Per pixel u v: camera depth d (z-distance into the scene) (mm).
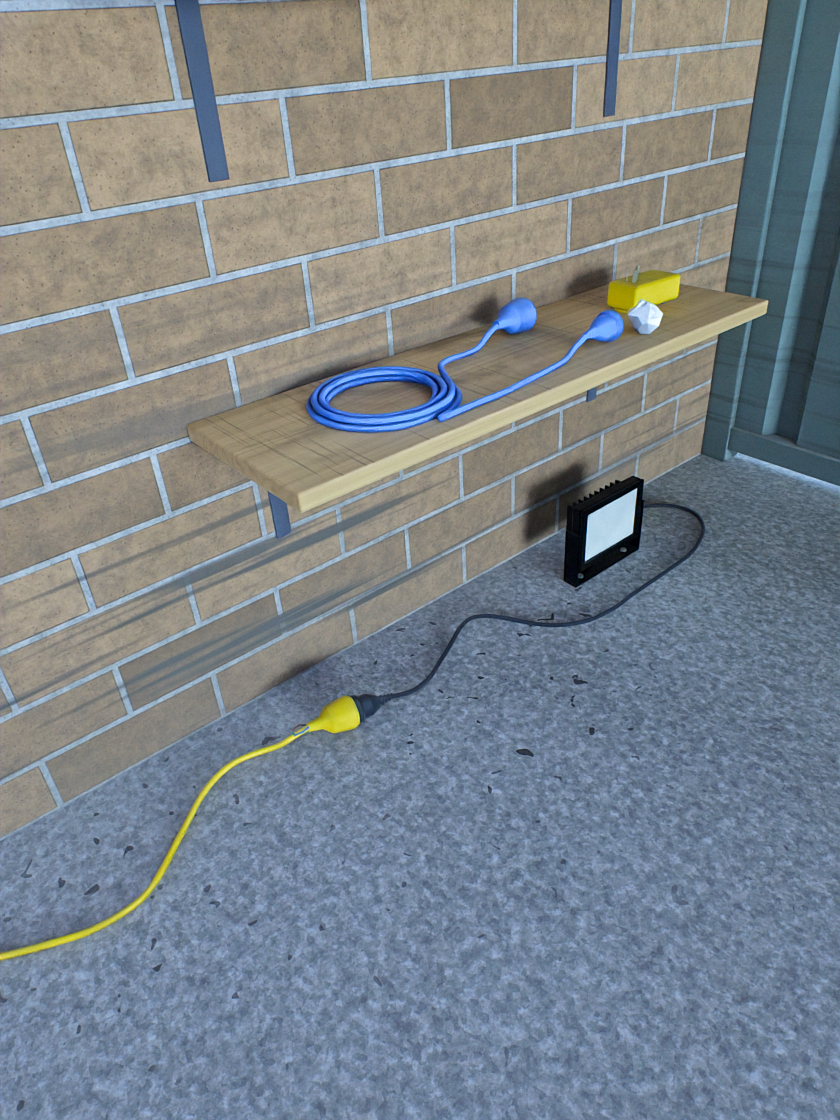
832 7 1257
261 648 1155
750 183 1448
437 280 1097
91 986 836
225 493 1012
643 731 1088
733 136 1395
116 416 881
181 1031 791
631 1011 781
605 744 1073
